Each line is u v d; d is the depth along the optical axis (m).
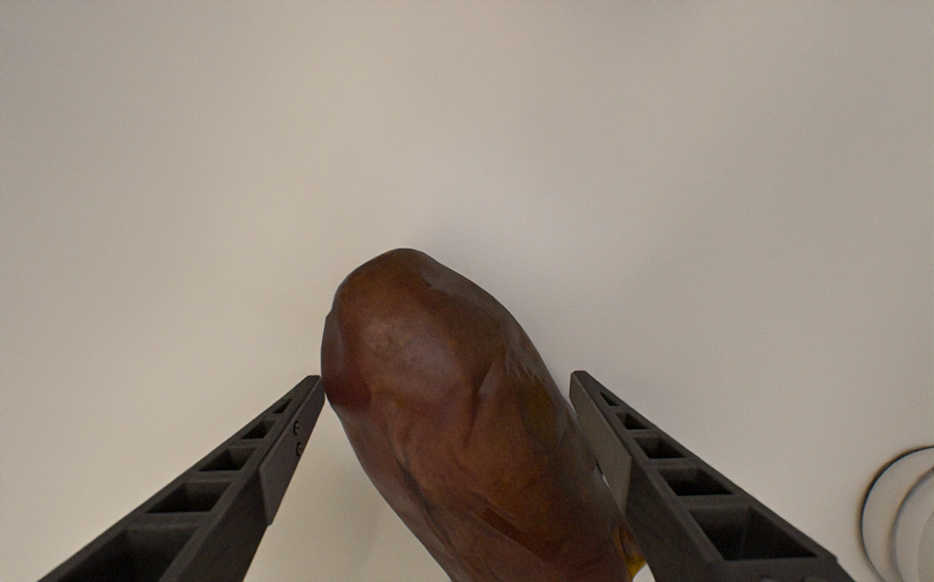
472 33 0.172
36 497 0.168
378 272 0.126
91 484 0.170
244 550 0.090
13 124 0.161
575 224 0.180
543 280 0.180
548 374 0.151
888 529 0.185
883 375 0.196
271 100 0.168
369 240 0.174
